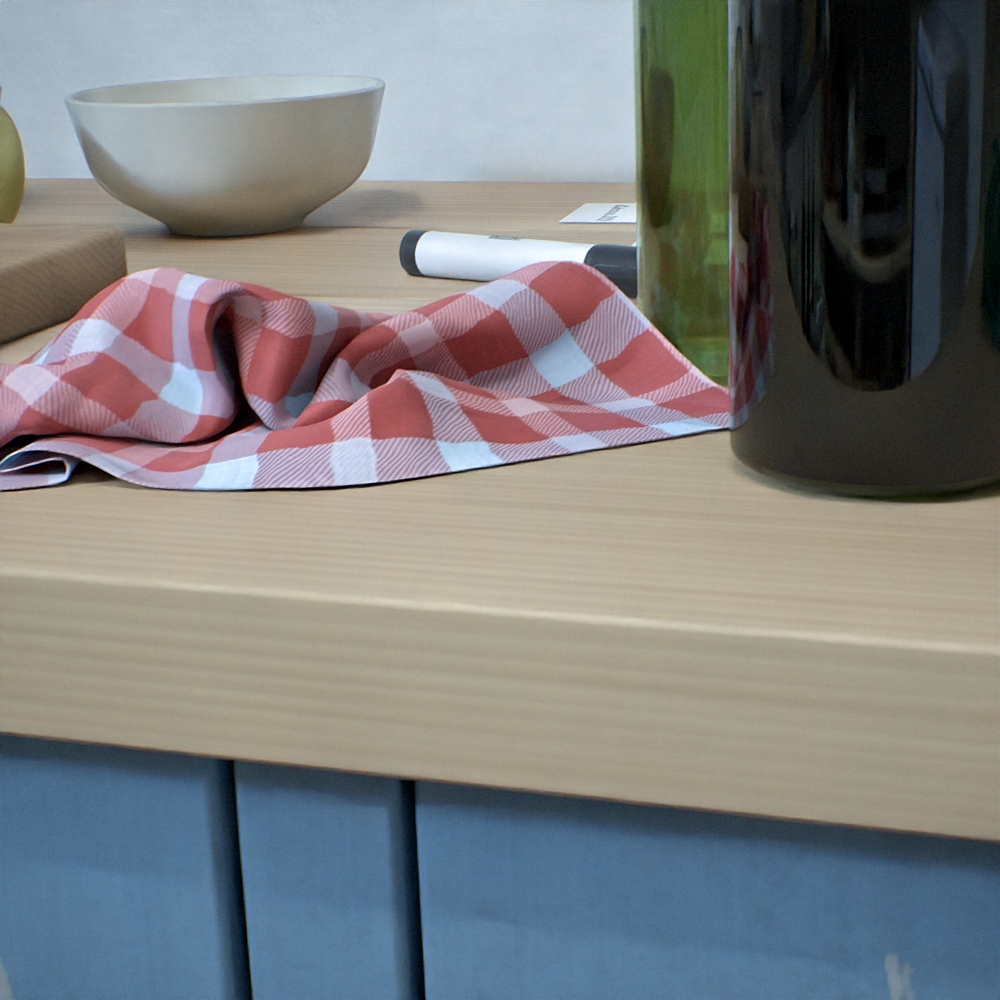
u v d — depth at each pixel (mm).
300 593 412
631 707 394
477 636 400
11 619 436
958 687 371
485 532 445
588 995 438
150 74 1071
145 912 471
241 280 766
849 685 378
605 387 563
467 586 410
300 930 459
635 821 422
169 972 473
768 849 414
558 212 908
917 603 391
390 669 409
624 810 422
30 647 436
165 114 822
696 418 532
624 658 391
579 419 530
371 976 456
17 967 488
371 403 495
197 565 430
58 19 1079
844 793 384
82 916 477
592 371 568
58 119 1096
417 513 461
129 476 491
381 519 458
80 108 847
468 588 409
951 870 402
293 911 458
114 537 451
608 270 696
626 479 482
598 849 427
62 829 472
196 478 490
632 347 571
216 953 467
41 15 1081
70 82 1087
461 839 437
